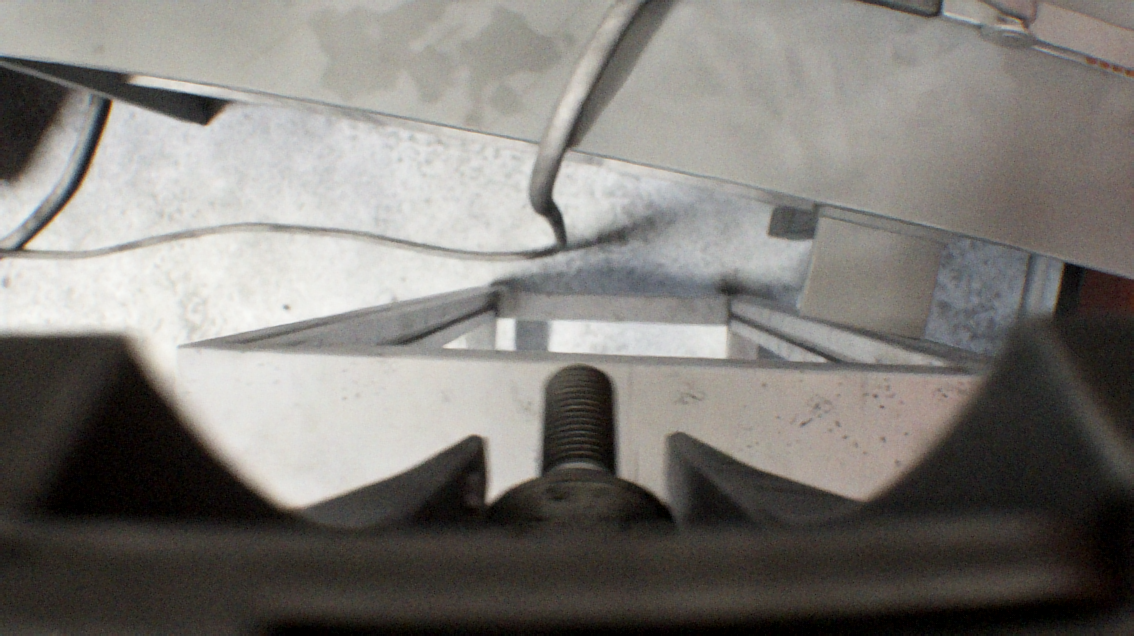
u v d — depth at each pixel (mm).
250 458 337
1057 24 331
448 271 1216
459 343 1222
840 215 358
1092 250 346
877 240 366
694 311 1064
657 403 327
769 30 347
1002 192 346
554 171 357
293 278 1229
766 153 351
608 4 350
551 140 344
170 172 1229
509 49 353
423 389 331
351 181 1216
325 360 333
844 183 350
